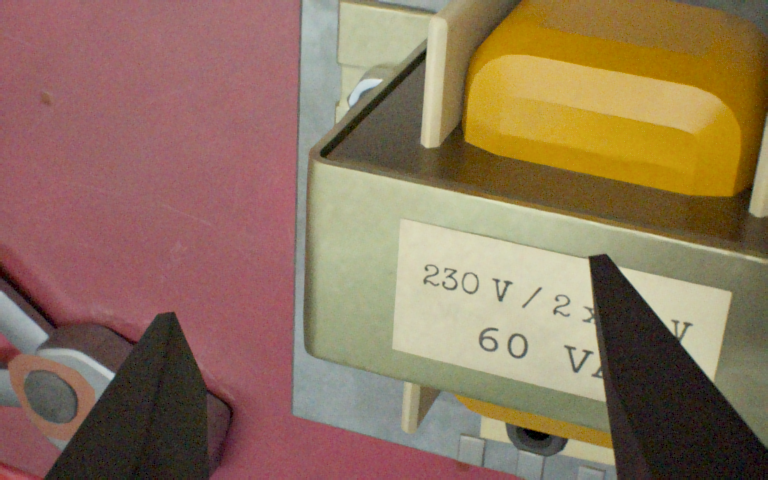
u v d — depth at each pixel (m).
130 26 0.287
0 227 0.326
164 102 0.293
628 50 0.177
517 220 0.172
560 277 0.173
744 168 0.176
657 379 0.099
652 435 0.094
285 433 0.322
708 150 0.173
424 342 0.186
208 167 0.296
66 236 0.320
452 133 0.189
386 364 0.190
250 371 0.317
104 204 0.311
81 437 0.105
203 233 0.304
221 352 0.318
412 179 0.177
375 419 0.273
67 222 0.318
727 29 0.185
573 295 0.174
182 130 0.294
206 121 0.291
